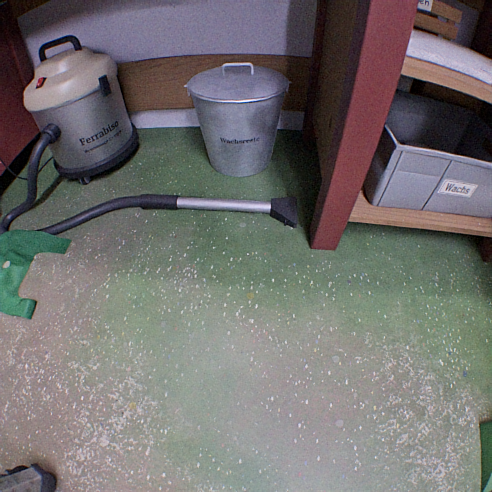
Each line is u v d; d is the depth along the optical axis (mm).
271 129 716
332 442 416
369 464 384
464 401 429
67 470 361
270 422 444
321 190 566
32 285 607
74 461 375
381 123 374
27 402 432
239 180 820
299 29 686
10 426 391
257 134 696
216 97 589
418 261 642
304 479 378
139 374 493
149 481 372
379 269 631
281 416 450
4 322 539
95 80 595
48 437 396
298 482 376
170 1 626
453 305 565
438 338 520
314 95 795
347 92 367
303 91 829
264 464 398
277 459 403
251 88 599
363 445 407
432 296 582
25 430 394
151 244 682
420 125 675
